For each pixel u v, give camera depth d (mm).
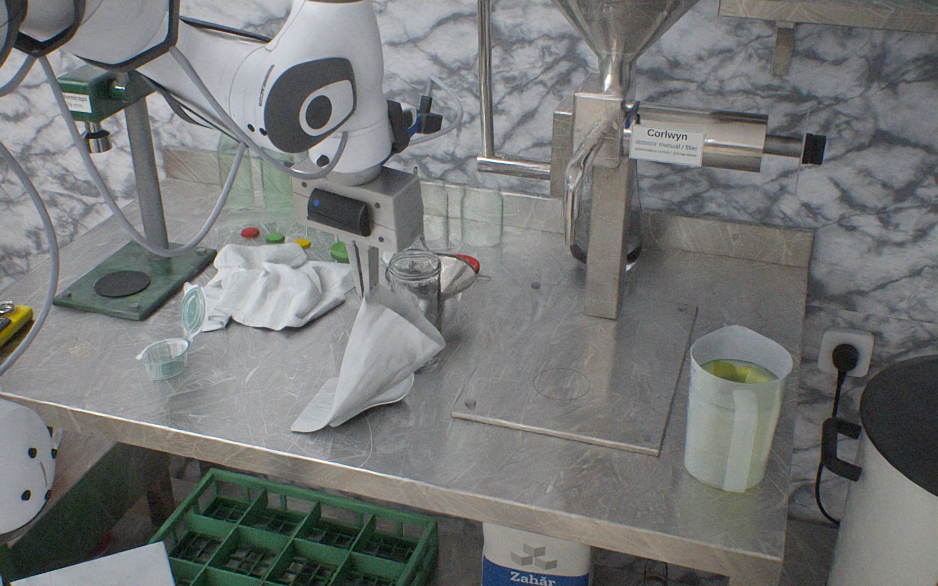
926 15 1224
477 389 1338
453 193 1785
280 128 959
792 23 1321
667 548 1127
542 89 1675
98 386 1357
